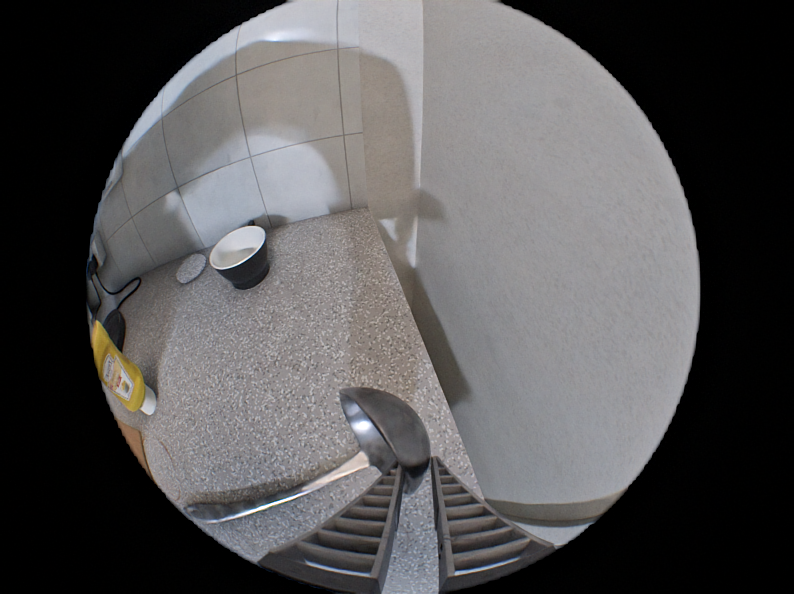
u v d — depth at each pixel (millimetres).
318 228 406
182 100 175
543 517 184
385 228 505
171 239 345
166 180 264
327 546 53
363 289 317
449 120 277
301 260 355
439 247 431
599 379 142
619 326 122
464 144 265
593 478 122
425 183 419
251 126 275
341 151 356
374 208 464
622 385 116
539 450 222
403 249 561
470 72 193
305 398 225
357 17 181
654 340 88
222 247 311
